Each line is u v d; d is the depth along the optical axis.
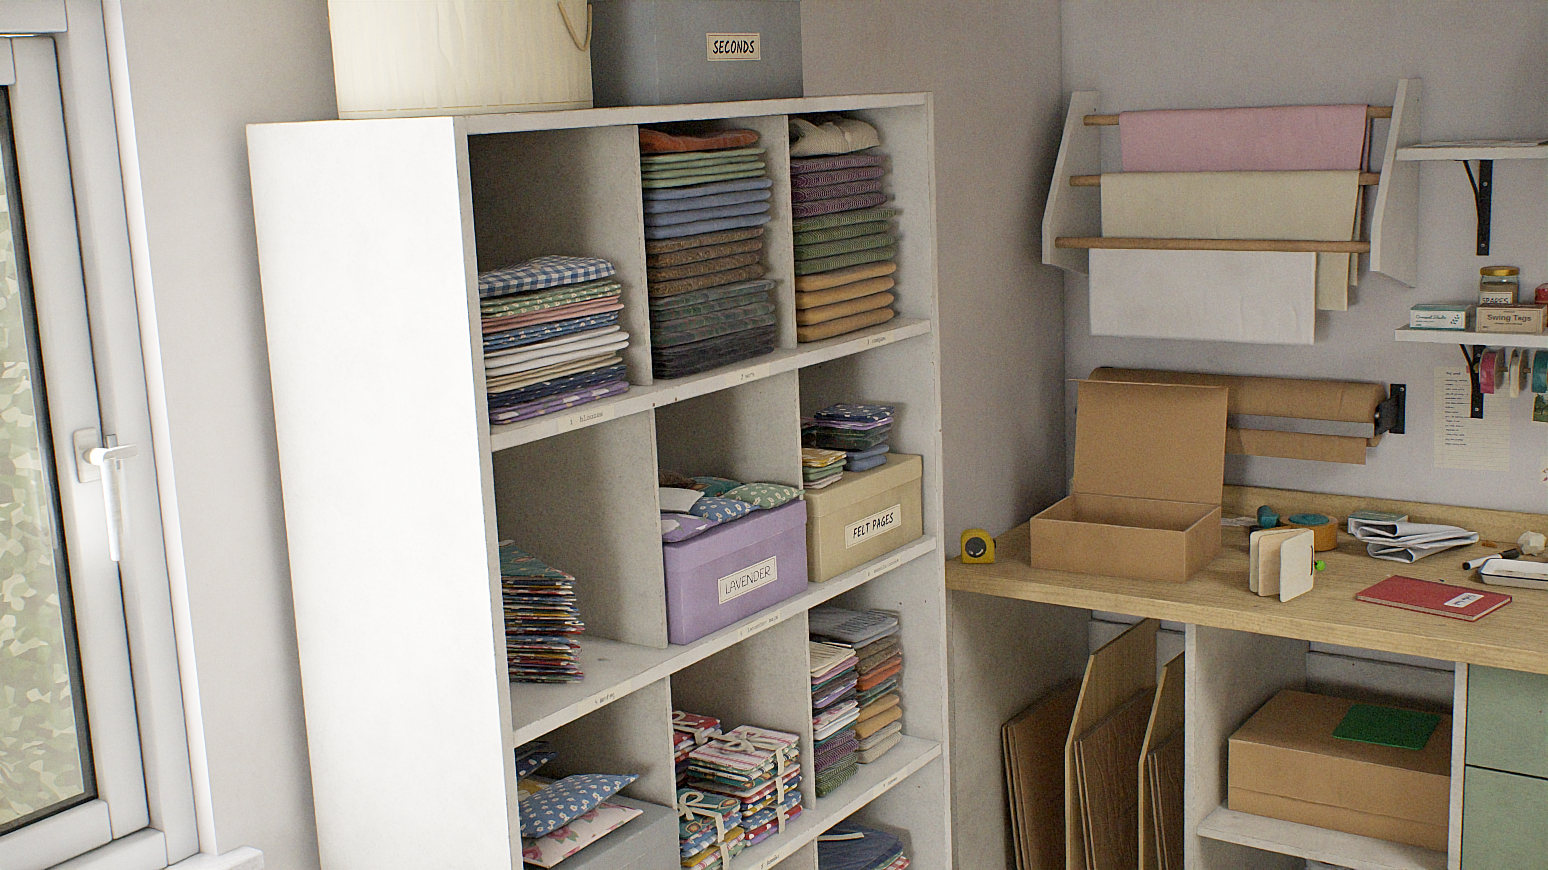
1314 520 3.369
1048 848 3.693
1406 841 3.068
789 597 2.434
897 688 2.795
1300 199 3.340
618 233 2.147
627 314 2.163
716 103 2.182
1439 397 3.419
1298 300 3.322
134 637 2.009
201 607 2.028
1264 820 3.193
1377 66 3.369
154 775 2.039
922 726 2.815
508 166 2.230
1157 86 3.627
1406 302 3.422
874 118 2.654
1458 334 3.164
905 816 2.869
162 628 2.022
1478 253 3.323
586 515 2.267
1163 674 3.463
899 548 2.668
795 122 2.437
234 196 2.020
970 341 3.502
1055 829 3.721
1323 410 3.408
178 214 1.960
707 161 2.229
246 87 2.022
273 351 2.044
